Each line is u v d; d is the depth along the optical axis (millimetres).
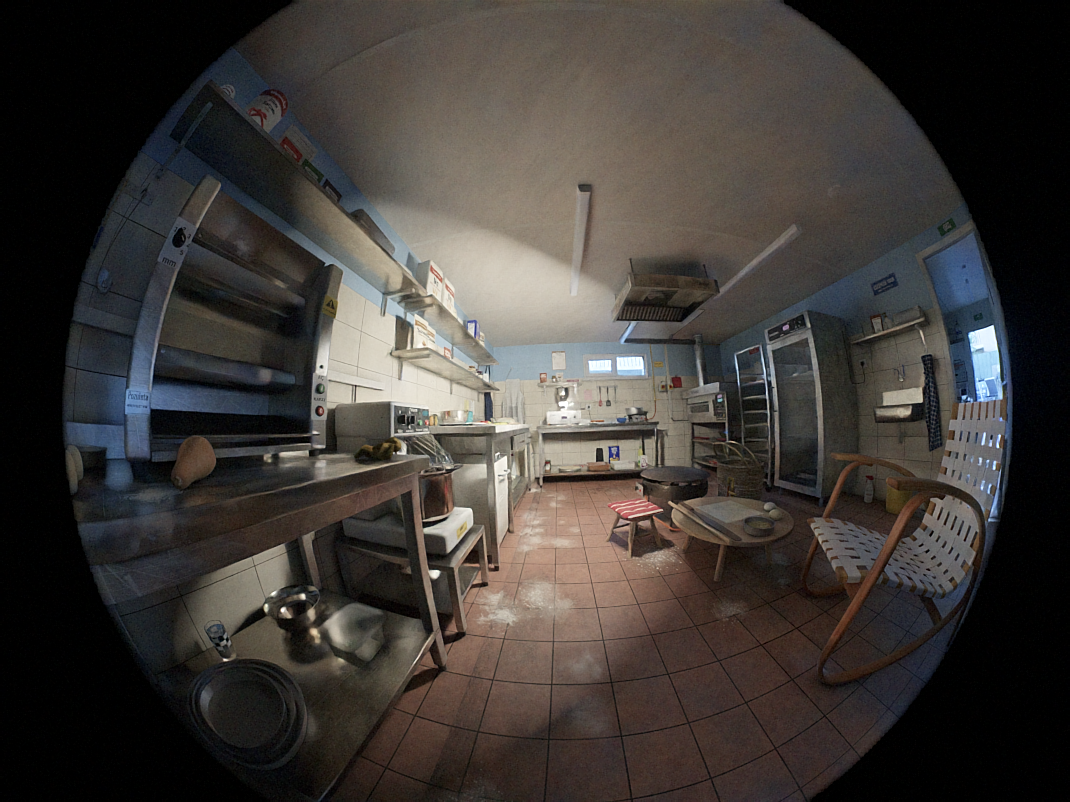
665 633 681
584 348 3838
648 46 261
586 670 572
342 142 553
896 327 670
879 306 861
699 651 547
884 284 742
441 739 295
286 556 564
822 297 1512
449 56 321
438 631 578
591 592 1025
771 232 1074
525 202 1162
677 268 1748
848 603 383
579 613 880
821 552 787
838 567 326
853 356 1260
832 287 1350
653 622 757
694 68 296
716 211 1058
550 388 3846
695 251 1490
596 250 1617
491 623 825
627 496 2560
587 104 569
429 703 412
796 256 1206
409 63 308
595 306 2573
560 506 2390
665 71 351
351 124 485
